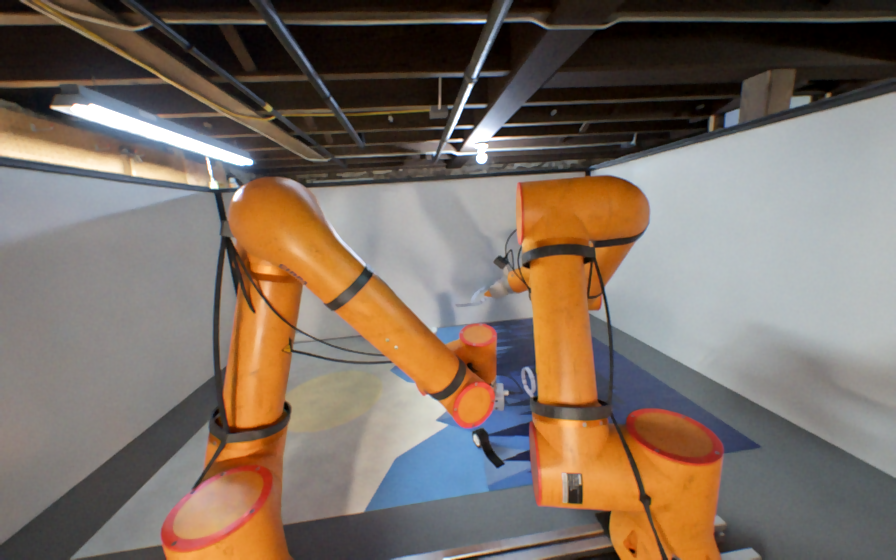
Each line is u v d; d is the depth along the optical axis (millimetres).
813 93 2044
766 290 837
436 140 2614
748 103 1635
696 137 977
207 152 1877
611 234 527
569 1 917
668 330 1183
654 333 1255
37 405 703
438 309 1658
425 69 1365
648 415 494
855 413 684
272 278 459
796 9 1100
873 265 637
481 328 670
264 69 1294
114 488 746
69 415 764
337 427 910
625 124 2776
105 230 895
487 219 1596
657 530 438
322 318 1595
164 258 1096
